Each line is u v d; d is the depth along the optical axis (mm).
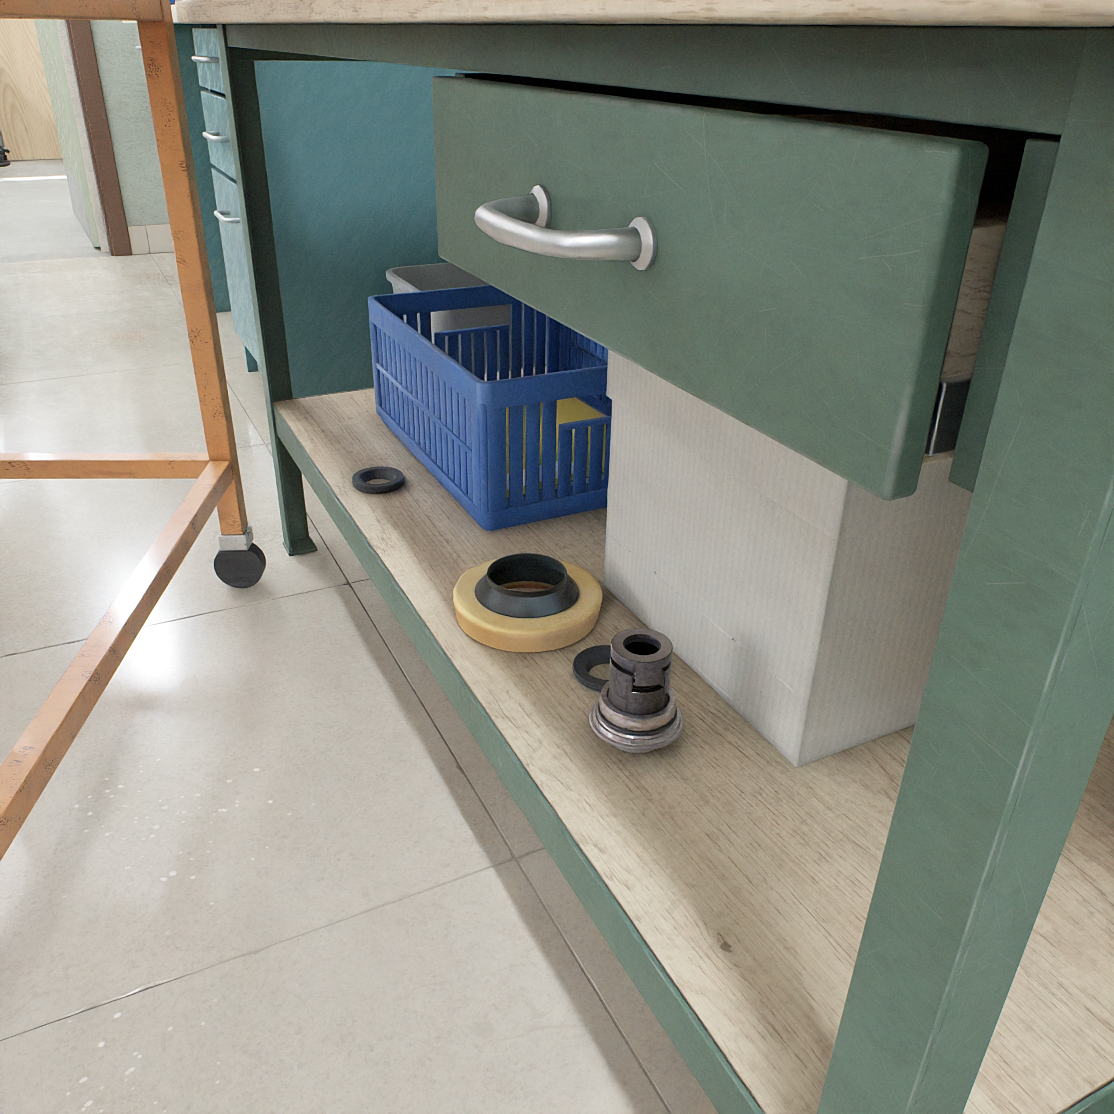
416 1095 739
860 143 277
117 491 1684
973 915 317
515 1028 791
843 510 612
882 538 647
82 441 1883
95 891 906
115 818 990
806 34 309
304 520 1516
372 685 1201
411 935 870
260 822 990
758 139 316
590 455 1068
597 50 422
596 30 420
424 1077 752
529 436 1020
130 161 3295
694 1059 541
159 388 2167
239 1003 805
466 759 1083
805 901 610
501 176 499
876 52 285
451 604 918
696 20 293
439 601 922
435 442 1141
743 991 551
